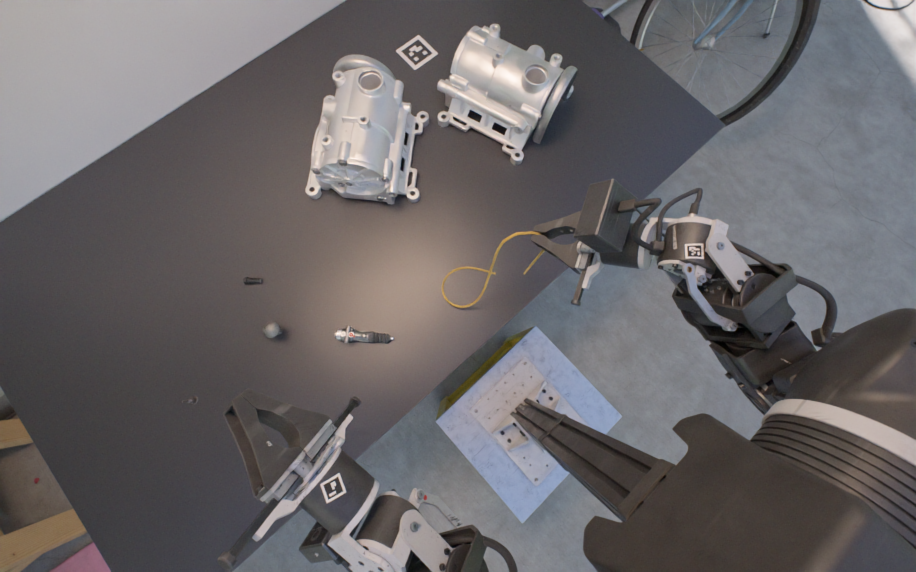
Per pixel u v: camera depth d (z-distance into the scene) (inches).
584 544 10.53
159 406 25.97
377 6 34.31
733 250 14.33
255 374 26.60
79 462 25.04
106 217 29.05
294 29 33.16
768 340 14.52
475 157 30.97
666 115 32.32
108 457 25.15
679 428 11.56
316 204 29.69
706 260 14.39
